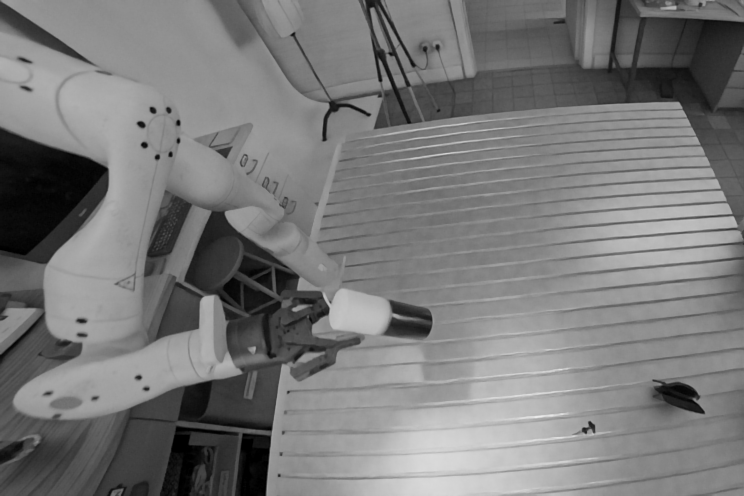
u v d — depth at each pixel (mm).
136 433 737
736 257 904
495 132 1138
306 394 769
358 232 972
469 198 1012
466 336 826
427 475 703
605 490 674
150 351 316
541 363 794
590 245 929
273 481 682
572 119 1158
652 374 775
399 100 1585
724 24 2015
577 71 2642
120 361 293
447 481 687
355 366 798
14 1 983
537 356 801
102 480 660
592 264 904
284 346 404
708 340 806
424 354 809
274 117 2190
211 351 317
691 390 722
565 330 840
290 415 746
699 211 973
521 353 809
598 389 776
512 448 715
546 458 705
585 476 687
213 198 433
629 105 1189
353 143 1148
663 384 706
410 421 742
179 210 1131
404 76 1869
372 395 768
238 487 1248
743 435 719
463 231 960
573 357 798
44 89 217
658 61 2610
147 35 1258
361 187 1055
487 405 755
